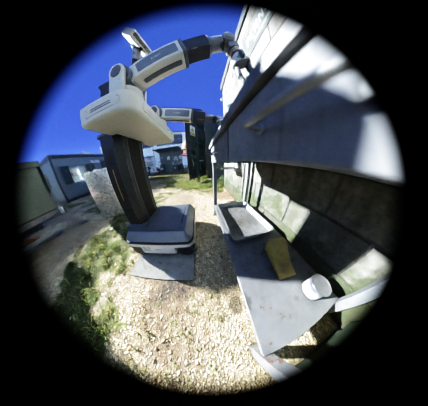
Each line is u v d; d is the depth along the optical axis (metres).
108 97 0.109
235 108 0.159
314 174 0.291
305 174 0.342
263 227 0.606
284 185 0.507
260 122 0.113
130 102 0.152
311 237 0.308
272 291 0.226
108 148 0.287
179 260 0.534
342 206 0.171
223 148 0.360
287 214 0.493
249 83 0.086
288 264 0.295
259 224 0.645
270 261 0.355
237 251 0.450
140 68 0.120
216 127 2.923
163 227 0.524
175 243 0.489
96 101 0.100
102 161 3.731
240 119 0.173
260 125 0.111
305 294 0.163
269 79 0.063
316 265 0.245
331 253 0.190
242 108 0.154
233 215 0.795
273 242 0.373
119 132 0.264
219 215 0.816
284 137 0.079
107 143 0.275
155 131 0.379
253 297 0.224
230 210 0.882
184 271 0.460
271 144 0.104
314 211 0.304
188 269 0.475
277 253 0.340
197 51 0.123
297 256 0.335
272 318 0.139
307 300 0.143
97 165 3.388
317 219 0.285
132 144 0.397
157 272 0.432
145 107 0.213
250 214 0.790
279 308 0.161
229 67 0.702
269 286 0.248
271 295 0.213
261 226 0.620
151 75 0.159
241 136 0.188
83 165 2.498
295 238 0.414
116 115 0.158
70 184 1.862
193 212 0.800
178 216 0.646
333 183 0.205
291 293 0.192
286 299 0.180
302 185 0.370
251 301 0.212
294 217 0.435
